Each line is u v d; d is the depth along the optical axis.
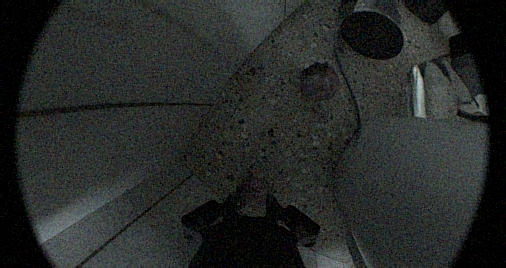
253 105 0.191
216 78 0.153
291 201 0.214
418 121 0.061
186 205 0.173
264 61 0.172
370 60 0.129
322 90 0.131
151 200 0.135
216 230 0.087
